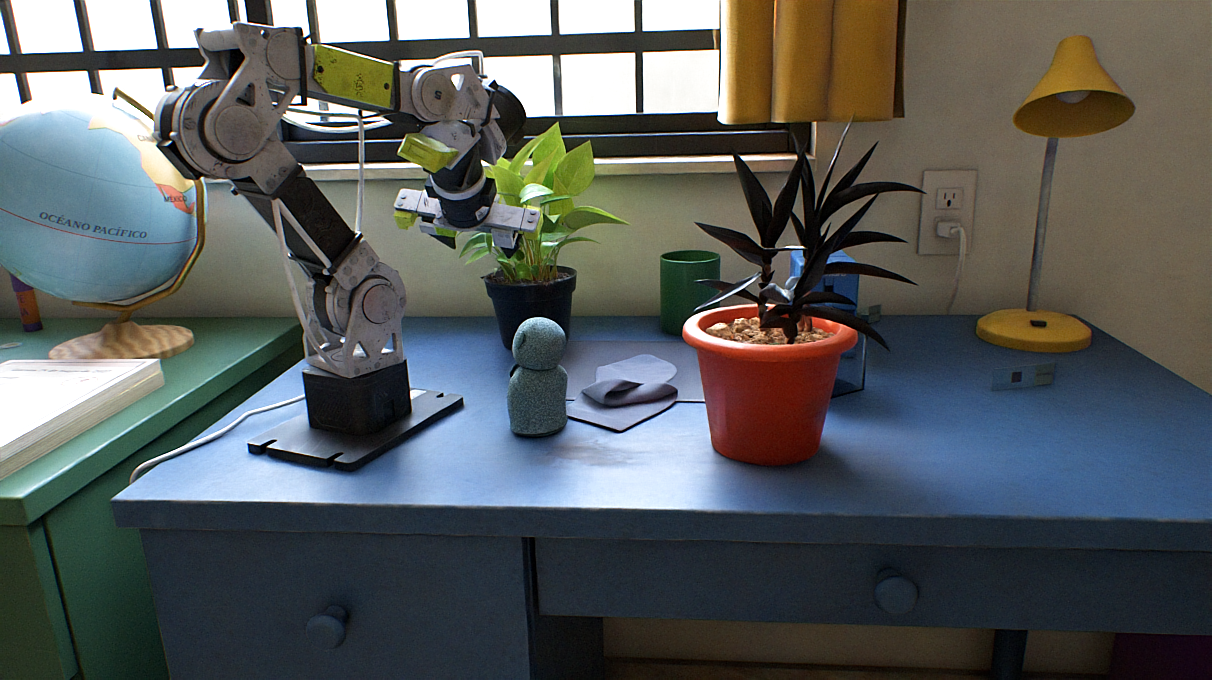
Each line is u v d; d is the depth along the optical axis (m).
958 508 0.650
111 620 0.843
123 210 0.972
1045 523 0.635
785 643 1.377
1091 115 0.937
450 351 1.076
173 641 0.758
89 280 0.997
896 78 1.031
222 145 0.655
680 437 0.795
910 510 0.649
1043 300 1.176
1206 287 1.151
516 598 0.712
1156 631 0.688
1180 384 0.890
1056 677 1.335
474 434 0.816
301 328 1.241
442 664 0.739
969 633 1.341
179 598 0.744
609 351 1.052
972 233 1.159
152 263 1.027
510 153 1.229
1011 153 1.123
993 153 1.126
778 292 0.692
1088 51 0.898
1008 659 1.265
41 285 1.003
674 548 0.706
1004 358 0.987
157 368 0.977
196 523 0.705
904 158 1.138
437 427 0.836
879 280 1.189
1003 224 1.151
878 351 1.026
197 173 0.672
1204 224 1.127
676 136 1.200
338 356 0.820
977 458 0.733
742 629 1.377
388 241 1.238
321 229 0.740
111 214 0.965
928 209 1.149
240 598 0.738
